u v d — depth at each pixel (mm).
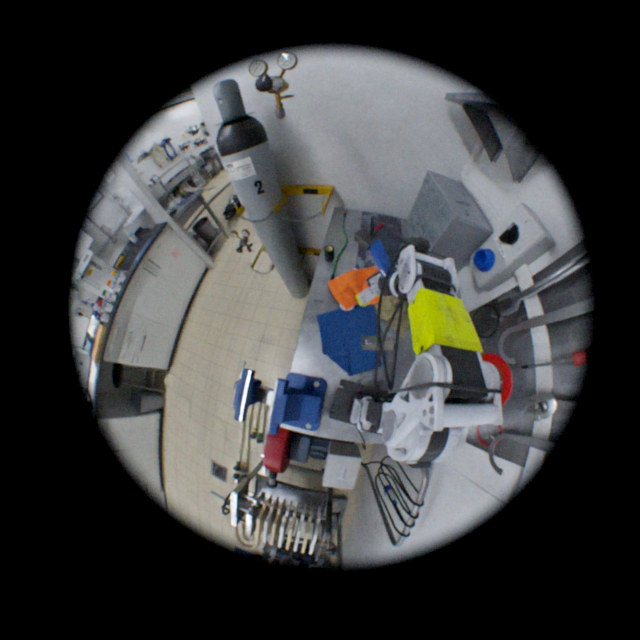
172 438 911
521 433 130
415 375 119
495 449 171
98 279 462
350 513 726
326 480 479
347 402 412
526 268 204
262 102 277
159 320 1055
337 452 558
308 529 319
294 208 828
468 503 138
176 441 906
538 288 159
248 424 1059
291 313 1486
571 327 88
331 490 623
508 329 236
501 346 248
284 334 1408
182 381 1192
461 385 91
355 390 425
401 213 730
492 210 295
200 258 1514
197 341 1371
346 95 262
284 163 561
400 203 675
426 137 343
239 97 191
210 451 931
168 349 1172
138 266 736
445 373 91
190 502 570
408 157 447
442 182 395
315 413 350
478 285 348
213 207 2393
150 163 1349
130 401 736
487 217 323
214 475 819
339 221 707
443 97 174
